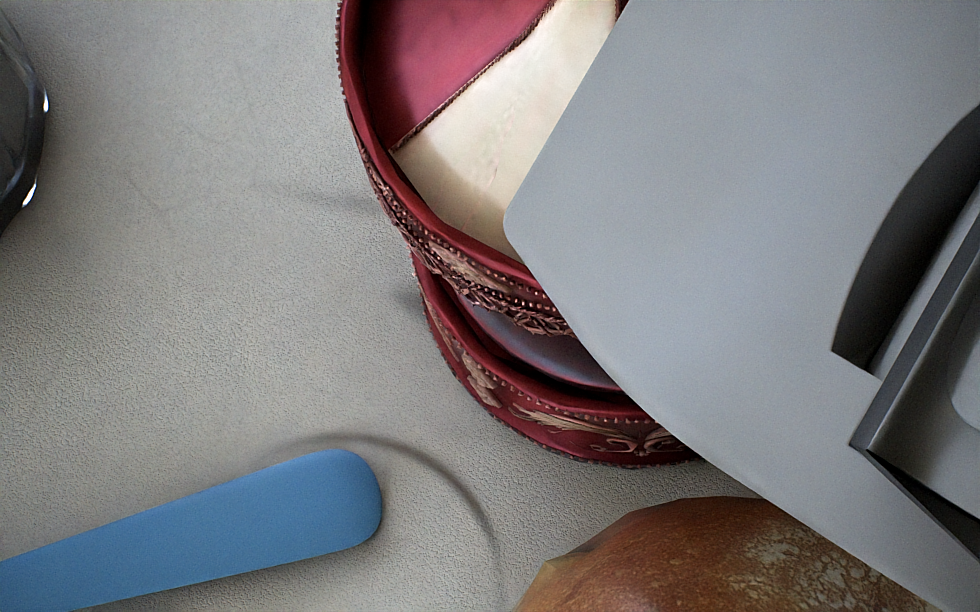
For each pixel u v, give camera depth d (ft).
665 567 1.599
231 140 1.897
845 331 1.104
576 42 1.387
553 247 1.219
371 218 1.870
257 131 1.898
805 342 1.100
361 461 1.799
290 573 1.792
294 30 1.921
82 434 1.834
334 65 1.910
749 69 1.161
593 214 1.204
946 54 1.098
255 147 1.894
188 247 1.873
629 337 1.153
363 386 1.831
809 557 1.607
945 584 1.052
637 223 1.176
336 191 1.879
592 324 1.173
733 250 1.131
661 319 1.145
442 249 1.441
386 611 1.779
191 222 1.879
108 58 1.925
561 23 1.386
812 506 1.080
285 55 1.915
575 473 1.800
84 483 1.822
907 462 1.046
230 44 1.921
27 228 1.886
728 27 1.182
